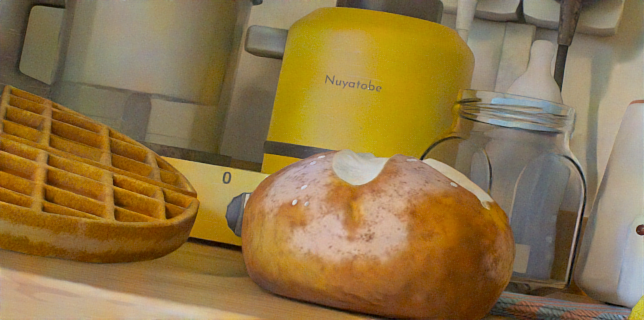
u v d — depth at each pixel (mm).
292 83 810
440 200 472
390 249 462
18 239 483
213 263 628
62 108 639
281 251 475
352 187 472
